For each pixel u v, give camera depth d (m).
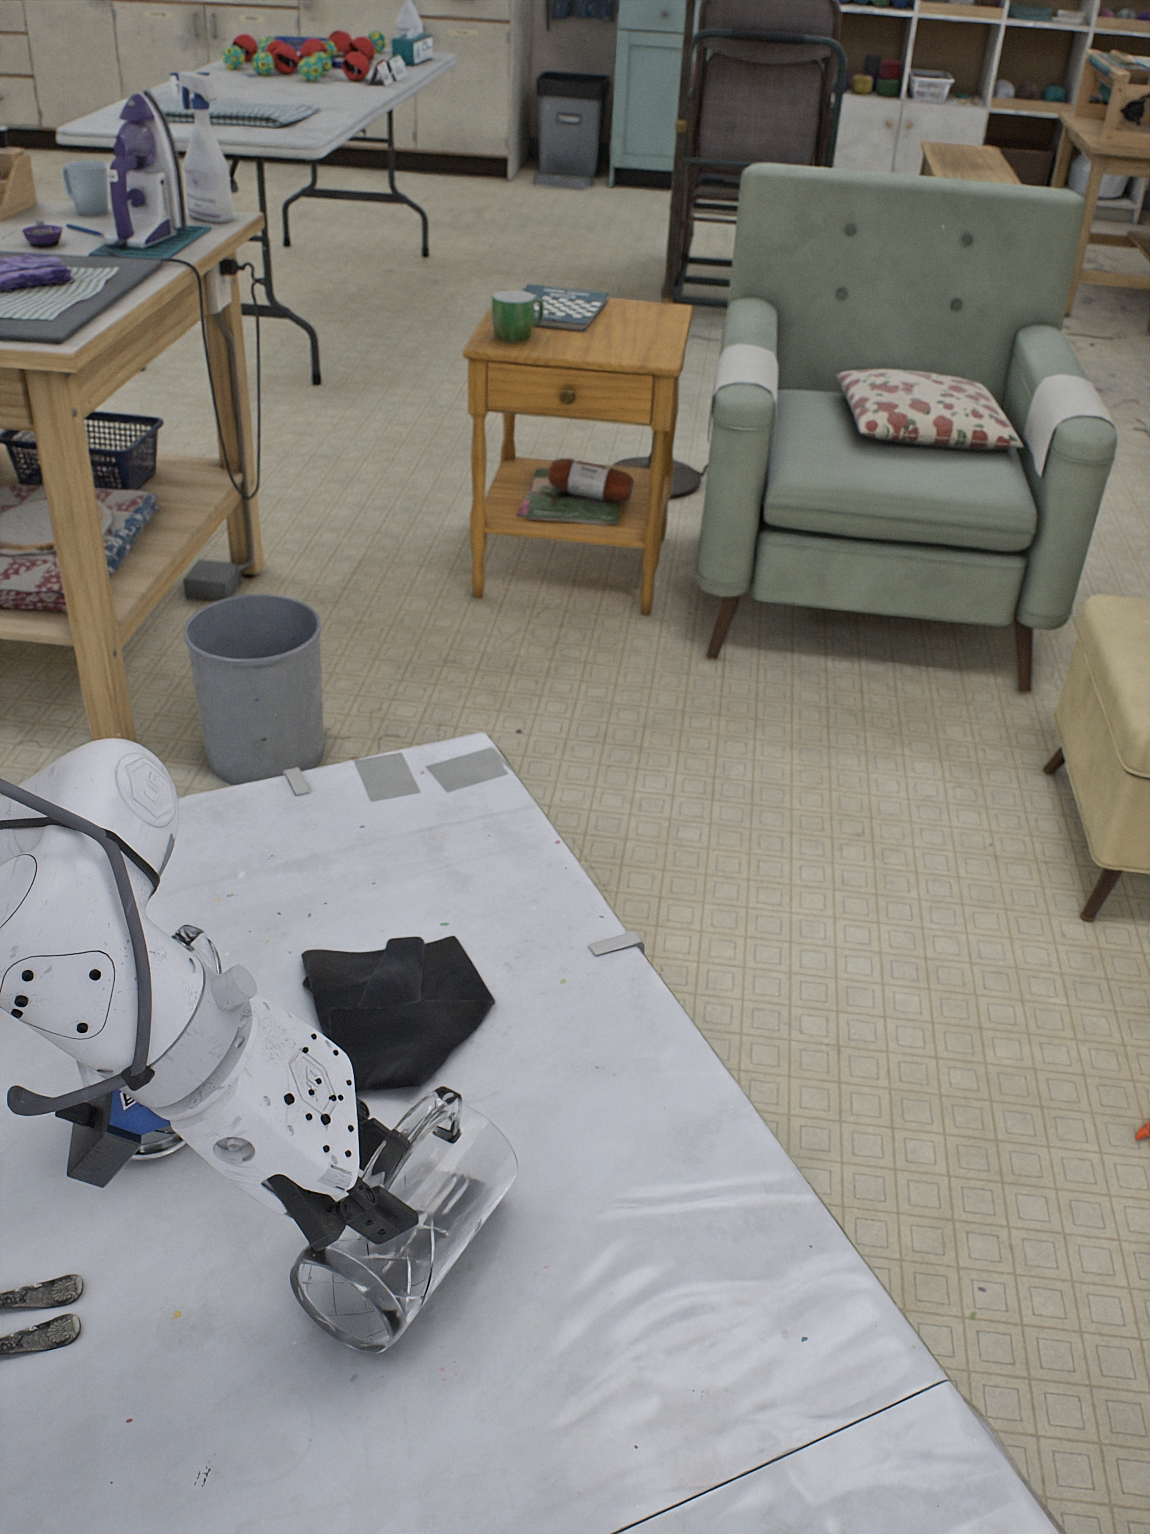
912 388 2.872
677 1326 0.857
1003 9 6.097
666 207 6.305
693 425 4.066
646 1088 1.017
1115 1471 1.520
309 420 3.967
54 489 2.220
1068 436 2.560
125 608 2.481
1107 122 4.823
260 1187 0.715
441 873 1.208
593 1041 1.053
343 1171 0.727
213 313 2.699
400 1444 0.785
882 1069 2.010
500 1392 0.815
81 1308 0.846
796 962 2.190
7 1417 0.785
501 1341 0.843
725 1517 0.759
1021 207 2.979
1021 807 2.562
